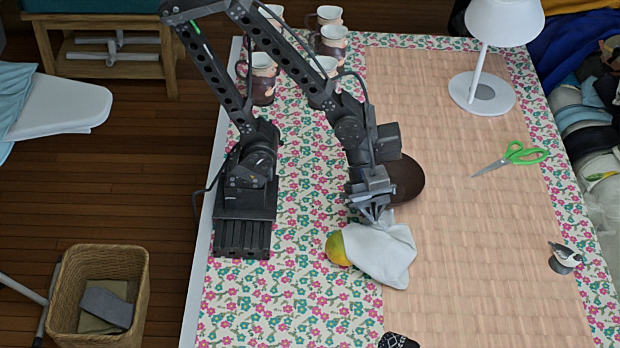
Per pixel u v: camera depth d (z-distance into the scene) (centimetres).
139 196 253.0
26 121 148.3
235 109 128.7
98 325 205.5
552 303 131.9
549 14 216.8
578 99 206.5
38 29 267.4
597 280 136.6
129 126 281.5
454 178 156.6
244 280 134.2
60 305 202.5
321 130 167.6
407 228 142.7
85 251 214.0
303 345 124.1
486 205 150.7
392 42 196.9
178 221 244.8
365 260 131.7
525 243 143.0
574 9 212.9
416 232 144.4
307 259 138.6
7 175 258.5
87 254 215.0
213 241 136.2
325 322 127.8
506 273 137.1
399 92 179.3
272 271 136.1
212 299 130.7
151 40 302.2
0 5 319.0
